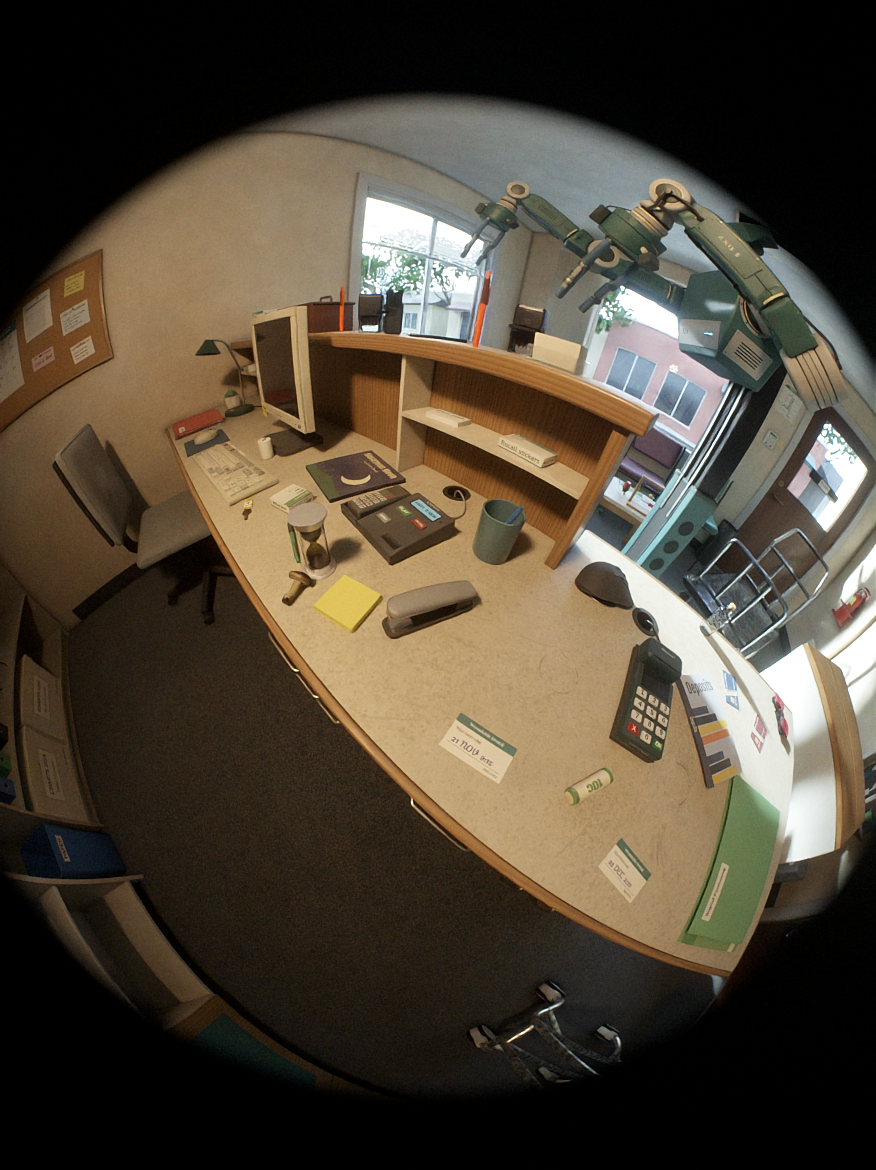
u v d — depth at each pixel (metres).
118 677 0.874
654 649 0.369
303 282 0.897
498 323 2.033
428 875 0.677
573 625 0.452
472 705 0.352
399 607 0.365
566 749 0.322
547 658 0.407
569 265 1.318
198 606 1.190
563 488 0.426
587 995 0.296
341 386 0.771
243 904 0.500
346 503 0.551
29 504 0.477
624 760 0.312
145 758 0.715
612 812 0.267
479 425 0.556
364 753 0.921
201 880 0.508
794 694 0.467
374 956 0.466
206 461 0.658
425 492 0.650
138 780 0.651
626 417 0.283
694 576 1.376
